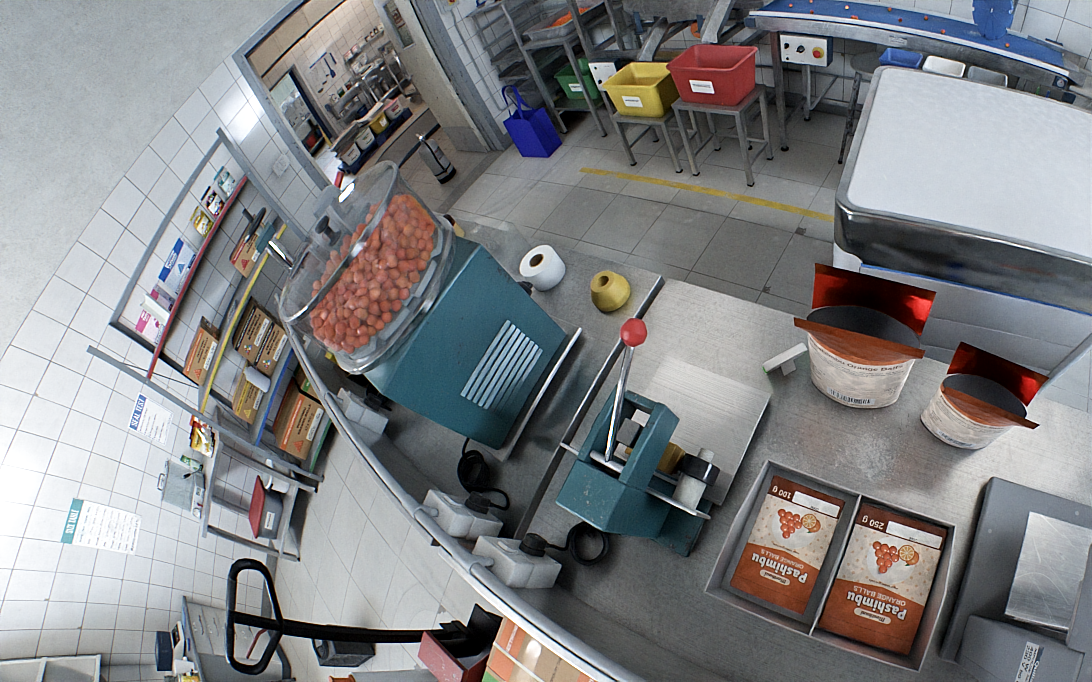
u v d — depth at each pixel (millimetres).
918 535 631
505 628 915
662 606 602
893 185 817
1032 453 713
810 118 2567
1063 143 917
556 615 482
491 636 1044
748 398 737
